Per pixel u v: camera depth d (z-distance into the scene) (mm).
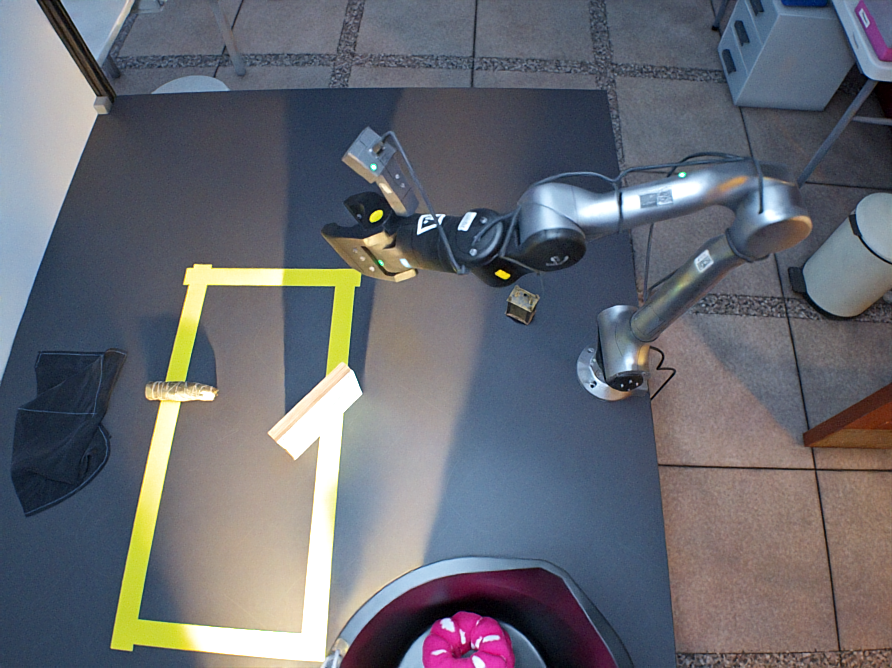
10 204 1025
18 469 915
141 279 1094
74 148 1210
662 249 2007
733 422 1741
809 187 2116
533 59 2421
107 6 1498
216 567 872
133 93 2396
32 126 1073
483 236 619
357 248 734
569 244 586
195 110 1280
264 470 936
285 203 1161
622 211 576
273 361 1017
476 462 936
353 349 1024
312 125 1249
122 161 1222
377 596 610
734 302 1916
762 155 2183
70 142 1195
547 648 777
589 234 600
